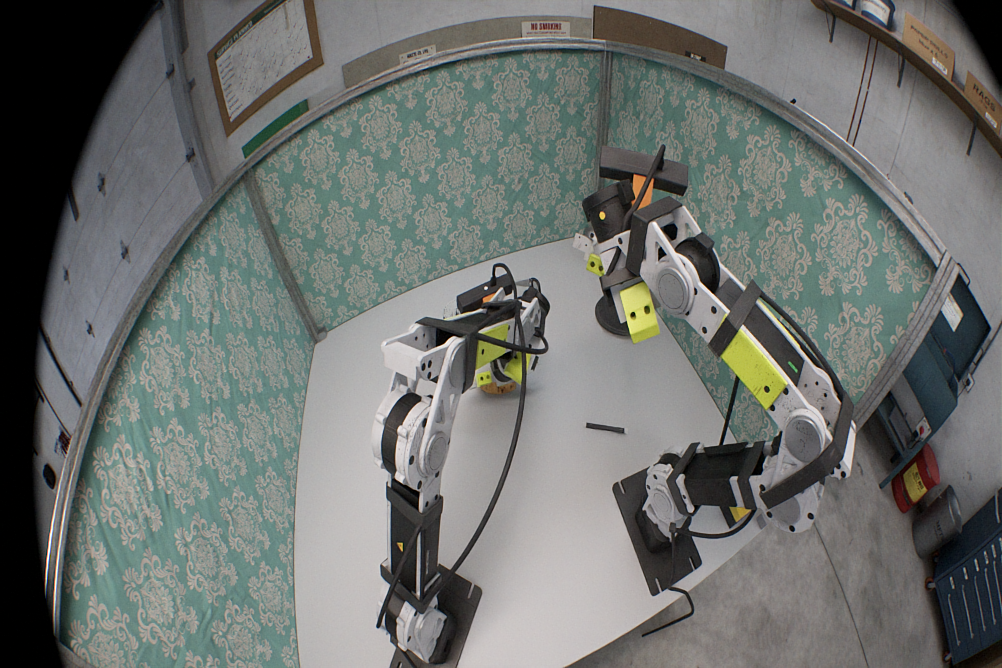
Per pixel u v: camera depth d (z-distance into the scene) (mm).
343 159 603
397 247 876
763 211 452
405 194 773
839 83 984
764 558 1321
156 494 180
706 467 420
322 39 685
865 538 1292
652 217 278
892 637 959
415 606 373
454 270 1031
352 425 745
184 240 226
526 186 923
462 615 541
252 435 497
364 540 608
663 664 1144
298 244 679
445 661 500
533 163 874
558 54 638
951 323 774
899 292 229
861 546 1274
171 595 173
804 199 353
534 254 1072
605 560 601
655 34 1292
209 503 318
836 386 239
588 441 722
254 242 521
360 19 729
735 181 488
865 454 1572
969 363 637
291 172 530
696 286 277
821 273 373
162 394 211
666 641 1188
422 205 823
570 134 840
